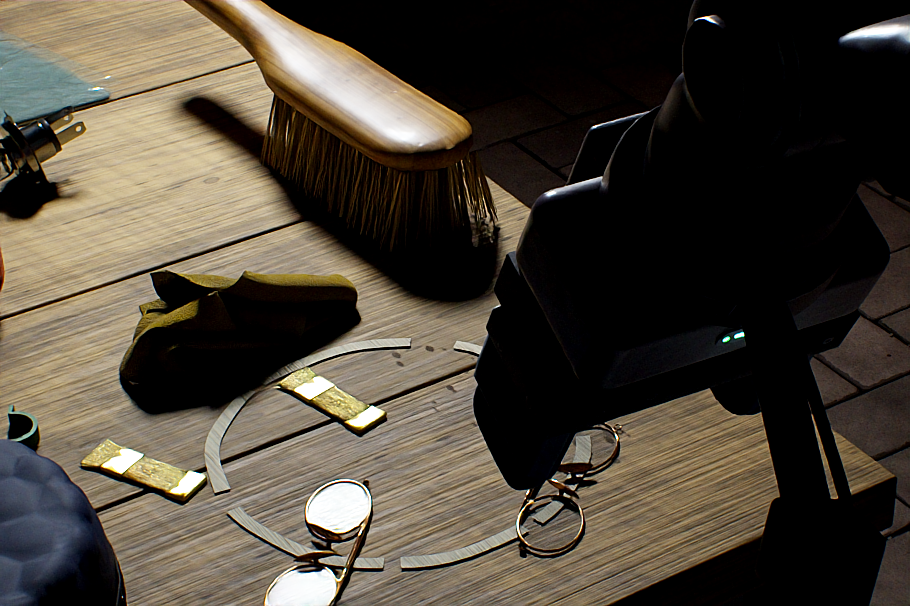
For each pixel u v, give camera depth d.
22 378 1.056
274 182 1.219
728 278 0.566
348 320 1.094
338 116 1.157
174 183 1.220
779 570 0.548
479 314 1.097
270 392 1.041
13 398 1.042
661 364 0.589
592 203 0.586
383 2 3.328
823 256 0.576
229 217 1.186
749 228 0.545
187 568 0.929
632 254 0.568
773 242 0.549
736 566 0.938
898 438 2.335
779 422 0.558
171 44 1.374
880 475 0.976
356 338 1.080
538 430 0.618
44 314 1.105
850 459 0.986
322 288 1.082
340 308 1.098
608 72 3.105
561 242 0.580
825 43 0.496
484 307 1.102
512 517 0.954
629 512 0.956
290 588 0.916
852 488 0.968
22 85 1.322
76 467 0.993
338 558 0.931
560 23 3.250
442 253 1.149
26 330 1.093
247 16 1.246
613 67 3.119
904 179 0.490
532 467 0.638
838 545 0.539
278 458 0.995
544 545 0.937
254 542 0.943
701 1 0.519
